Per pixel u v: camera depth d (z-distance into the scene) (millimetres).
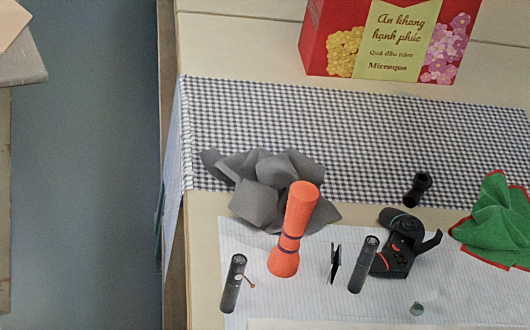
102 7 3500
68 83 3151
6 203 2159
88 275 2535
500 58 2025
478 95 1916
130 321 2423
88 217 2695
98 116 3028
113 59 3258
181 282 2288
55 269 2549
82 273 2540
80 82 3157
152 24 3426
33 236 2636
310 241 1590
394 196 1677
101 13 3470
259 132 1799
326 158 1749
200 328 1450
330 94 1895
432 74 1921
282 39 2037
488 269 1547
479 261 1561
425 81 1935
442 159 1757
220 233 1600
